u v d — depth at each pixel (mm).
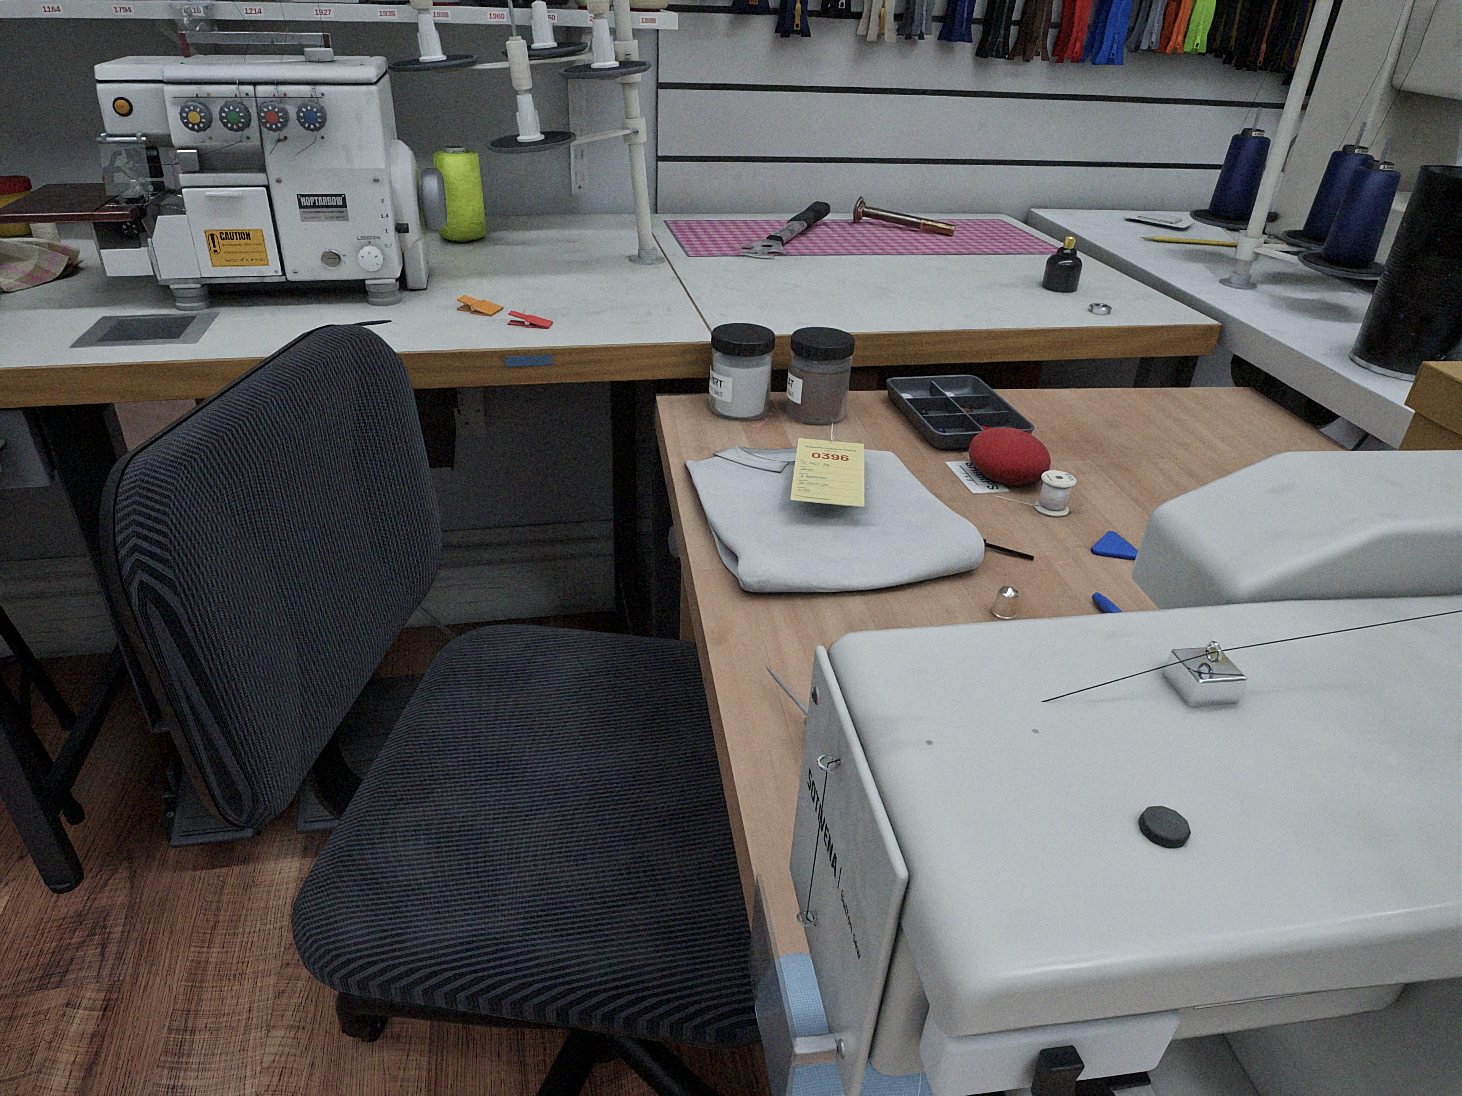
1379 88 1237
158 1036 1119
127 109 952
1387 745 261
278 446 697
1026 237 1488
